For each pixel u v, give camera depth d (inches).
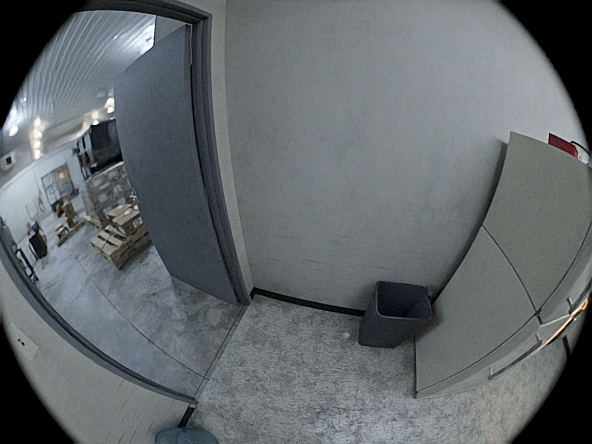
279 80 27.46
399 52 18.55
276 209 43.23
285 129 32.66
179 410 24.07
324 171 35.21
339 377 39.92
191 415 27.31
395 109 24.84
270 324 55.32
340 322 55.39
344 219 39.59
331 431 26.63
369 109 26.38
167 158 35.00
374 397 33.24
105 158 141.80
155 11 9.08
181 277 65.94
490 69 11.54
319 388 37.61
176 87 24.89
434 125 23.62
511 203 17.23
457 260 35.38
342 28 18.84
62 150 146.94
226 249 46.59
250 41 23.48
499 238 20.32
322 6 16.64
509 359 10.98
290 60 24.76
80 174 209.29
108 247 68.03
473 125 20.03
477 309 22.57
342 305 55.92
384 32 17.08
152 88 25.85
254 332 52.62
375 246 40.86
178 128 29.92
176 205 42.35
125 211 84.61
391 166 30.60
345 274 48.16
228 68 27.57
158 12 9.70
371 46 19.58
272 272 56.09
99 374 10.06
